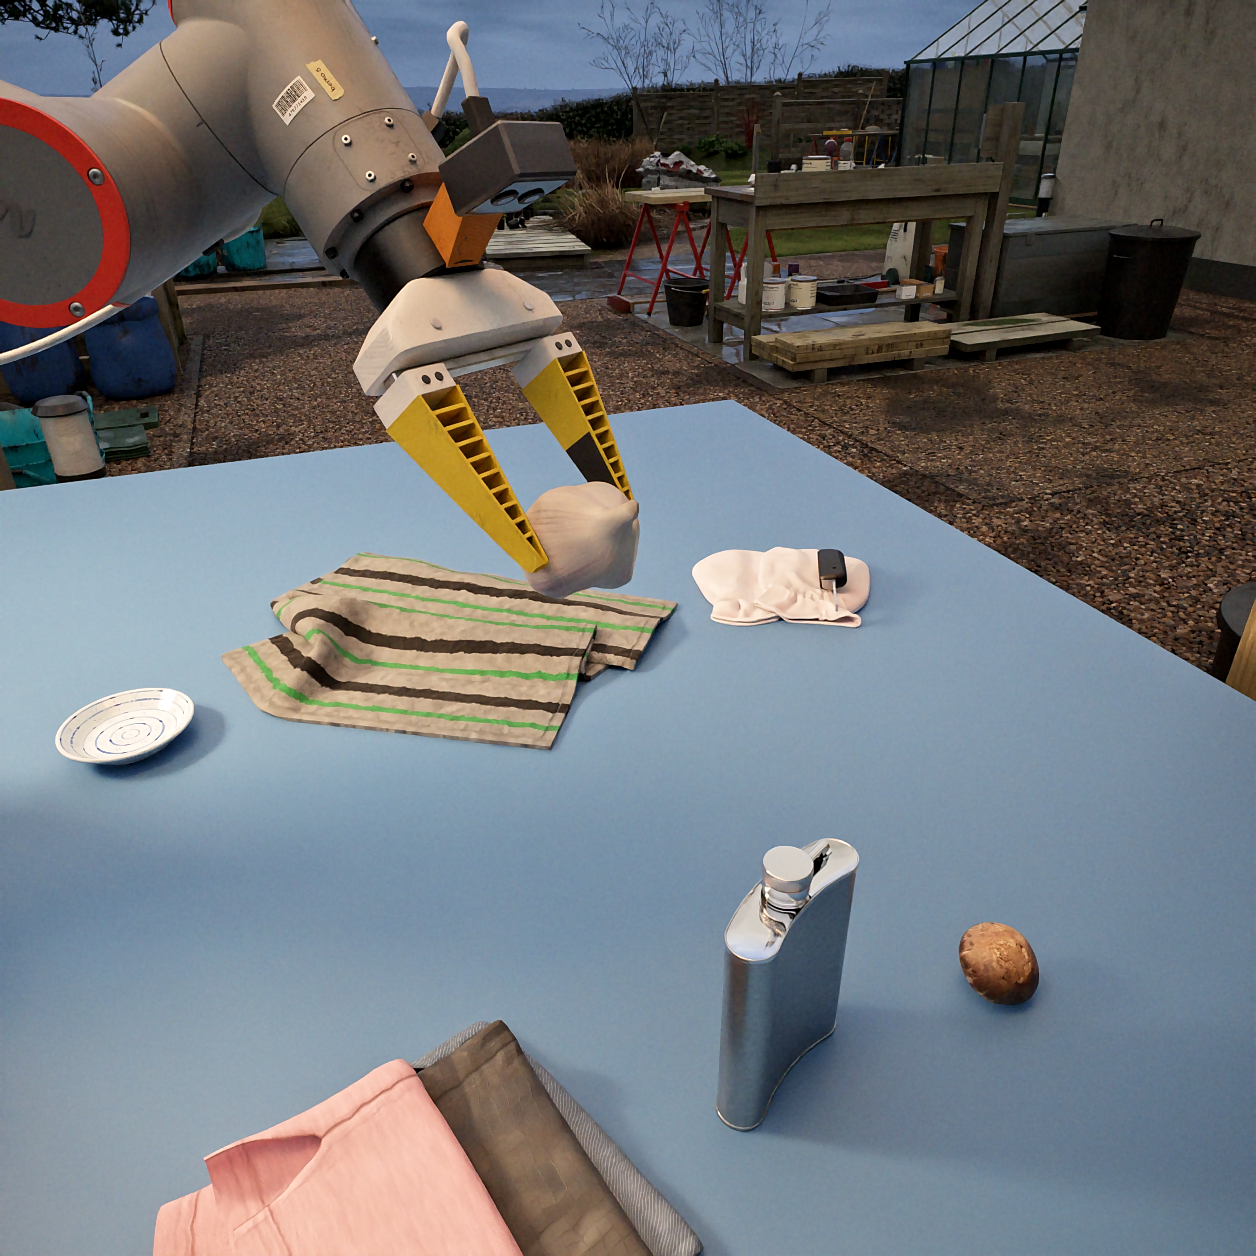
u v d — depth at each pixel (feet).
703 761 2.441
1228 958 1.855
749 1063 1.477
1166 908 1.972
